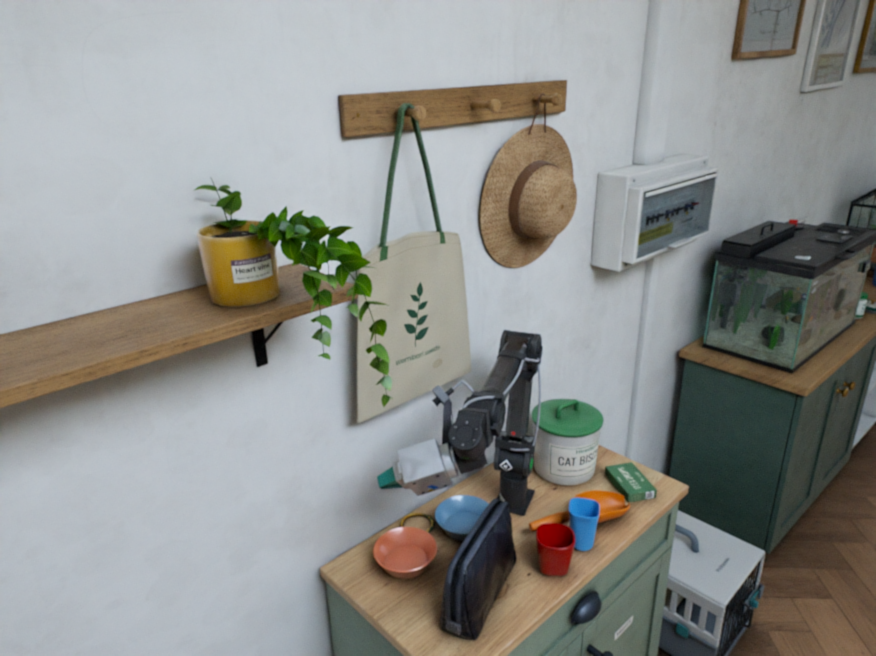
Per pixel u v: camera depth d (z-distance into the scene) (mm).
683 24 1813
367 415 1317
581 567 1370
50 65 834
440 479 1162
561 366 1869
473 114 1335
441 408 1550
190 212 1006
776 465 2209
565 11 1468
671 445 2593
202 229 957
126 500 1064
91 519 1033
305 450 1295
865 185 3403
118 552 1080
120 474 1045
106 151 904
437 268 1336
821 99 2661
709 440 2368
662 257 2108
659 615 1767
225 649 1295
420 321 1336
